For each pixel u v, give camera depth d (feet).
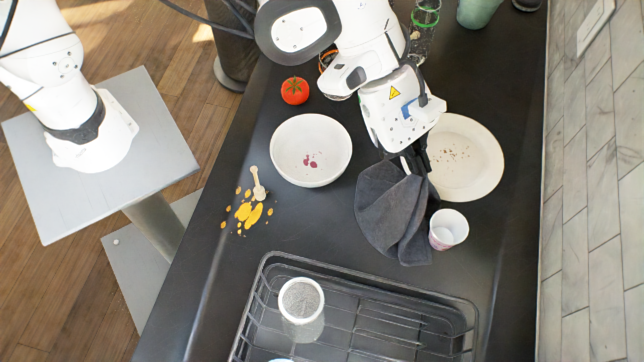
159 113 3.462
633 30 2.196
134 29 7.568
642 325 1.634
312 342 2.413
